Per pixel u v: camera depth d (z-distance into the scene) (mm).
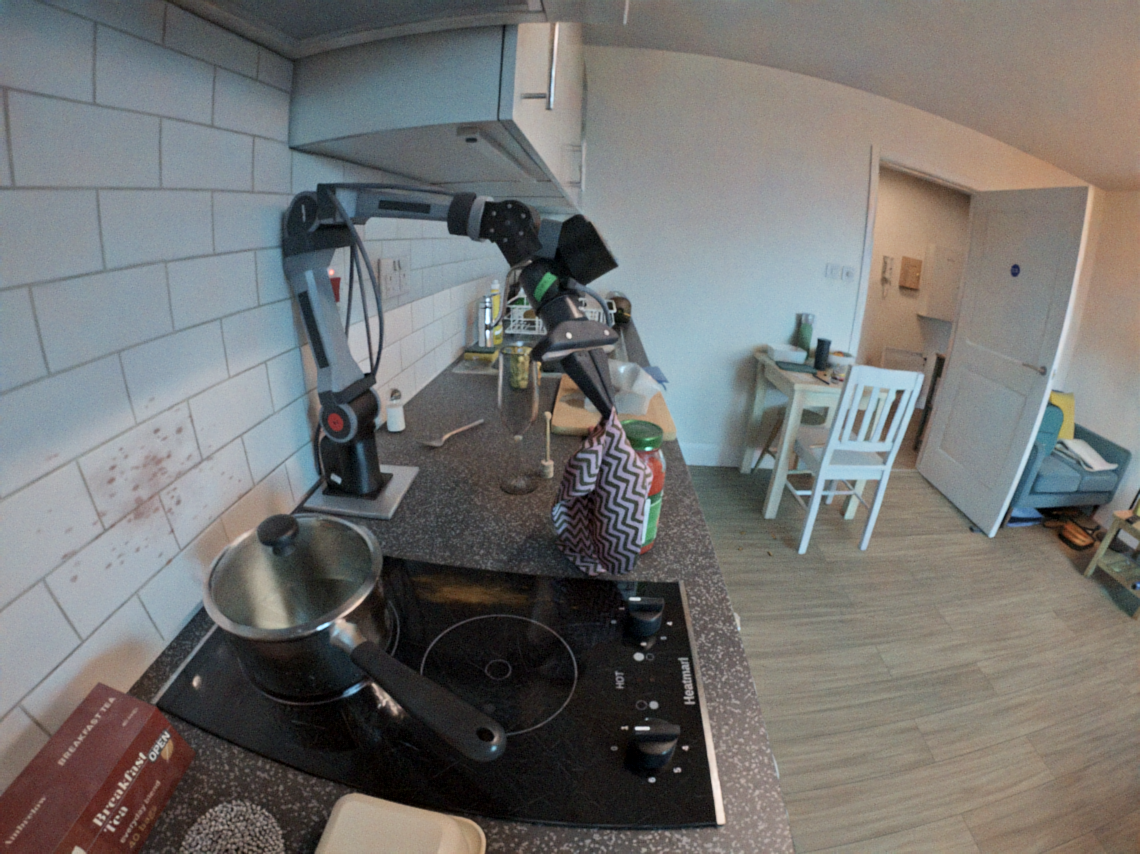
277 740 270
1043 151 1675
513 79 450
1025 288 1692
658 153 2138
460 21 401
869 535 1914
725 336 2491
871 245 2197
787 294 2371
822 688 1230
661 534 607
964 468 2226
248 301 471
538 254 485
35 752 163
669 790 271
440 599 463
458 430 877
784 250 2279
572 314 488
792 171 2105
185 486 383
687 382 2607
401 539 564
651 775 284
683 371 2584
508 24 420
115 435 288
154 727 204
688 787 272
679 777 281
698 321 2470
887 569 1786
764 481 2600
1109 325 1903
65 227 209
